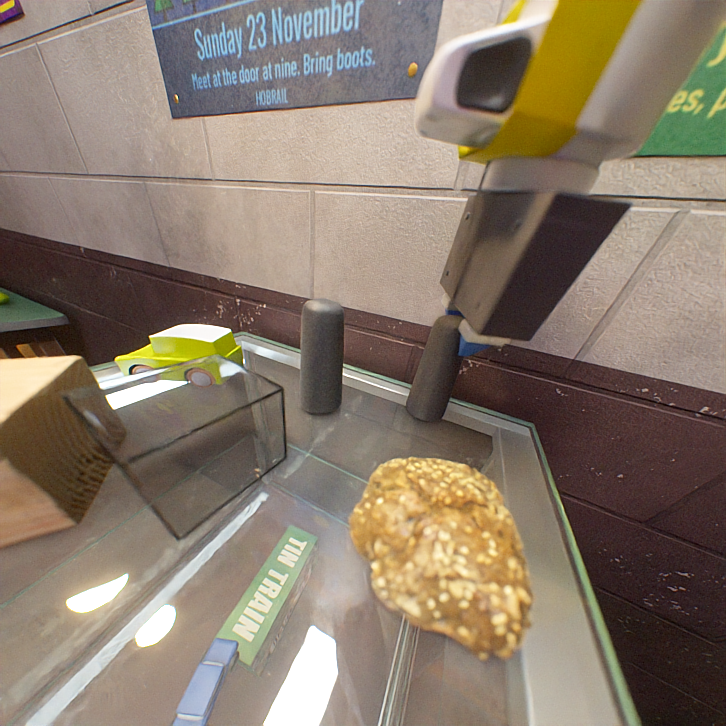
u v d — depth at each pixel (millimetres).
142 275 568
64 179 528
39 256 767
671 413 259
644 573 360
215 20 273
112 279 636
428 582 118
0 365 134
